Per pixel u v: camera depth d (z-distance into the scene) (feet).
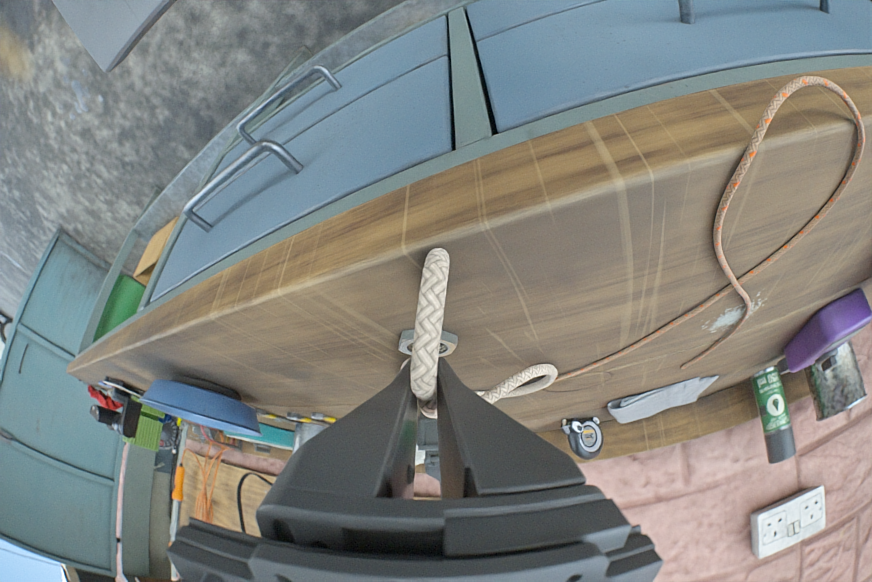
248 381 0.900
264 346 0.626
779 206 0.286
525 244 0.357
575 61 0.542
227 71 2.588
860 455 0.730
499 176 0.358
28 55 1.366
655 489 1.445
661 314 0.519
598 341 0.606
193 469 2.995
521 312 0.491
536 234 0.344
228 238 0.855
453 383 0.323
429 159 0.583
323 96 1.149
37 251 4.706
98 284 4.983
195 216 0.951
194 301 0.595
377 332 0.549
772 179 0.254
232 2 2.020
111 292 3.106
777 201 0.280
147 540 3.746
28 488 1.890
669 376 0.928
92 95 2.305
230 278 0.549
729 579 0.887
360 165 0.672
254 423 1.010
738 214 0.305
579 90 0.490
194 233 1.108
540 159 0.343
